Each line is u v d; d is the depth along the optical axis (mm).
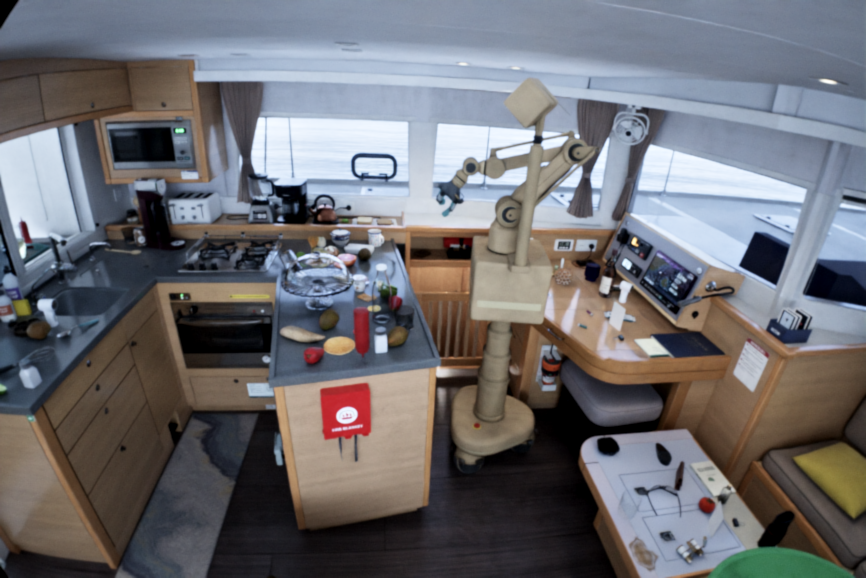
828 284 2126
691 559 1539
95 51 1607
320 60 2379
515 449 2468
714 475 1909
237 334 2480
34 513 1514
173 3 750
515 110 1527
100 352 1722
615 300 2621
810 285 2231
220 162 2786
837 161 1693
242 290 2294
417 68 2444
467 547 1987
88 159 2443
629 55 1339
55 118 1701
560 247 3105
